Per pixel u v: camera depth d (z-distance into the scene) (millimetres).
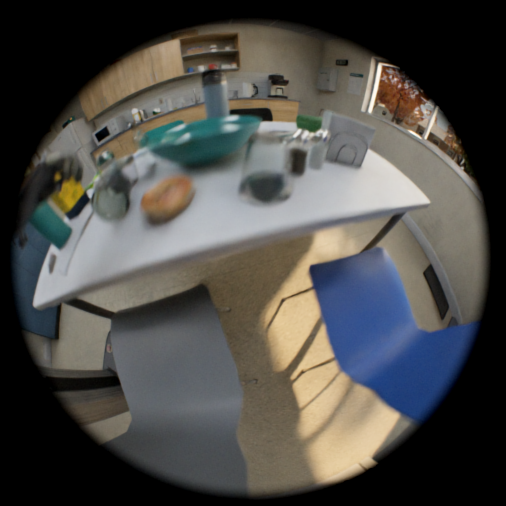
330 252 1015
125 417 380
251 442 404
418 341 232
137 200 234
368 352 311
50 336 424
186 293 434
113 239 184
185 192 191
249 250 1042
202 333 372
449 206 516
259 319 804
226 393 288
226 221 185
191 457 96
